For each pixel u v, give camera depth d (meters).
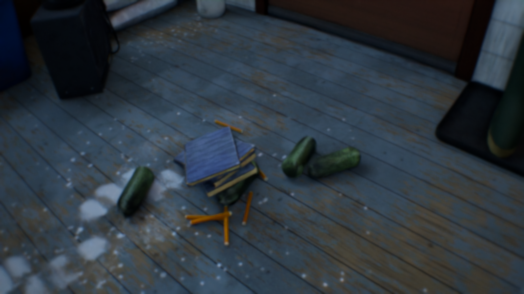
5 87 1.399
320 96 1.280
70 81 1.291
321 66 1.423
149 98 1.309
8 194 0.997
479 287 0.753
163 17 1.824
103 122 1.220
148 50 1.573
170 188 0.998
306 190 0.977
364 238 0.863
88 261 0.839
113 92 1.348
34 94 1.369
